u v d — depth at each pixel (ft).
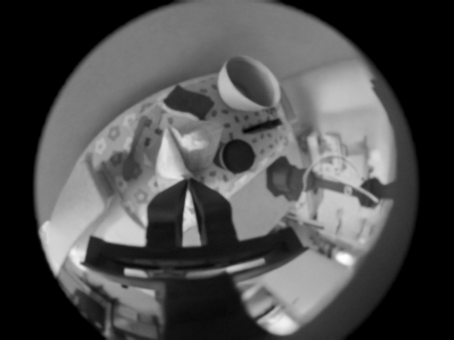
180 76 0.753
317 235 11.069
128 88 0.463
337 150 1.760
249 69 0.706
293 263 6.432
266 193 1.767
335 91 1.216
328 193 3.164
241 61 0.600
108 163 0.592
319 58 0.697
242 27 0.264
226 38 0.395
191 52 0.467
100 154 0.539
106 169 0.575
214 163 0.909
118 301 2.465
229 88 0.613
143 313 3.240
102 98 0.321
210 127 0.557
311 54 0.629
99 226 0.585
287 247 0.222
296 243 0.231
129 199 0.721
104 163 0.565
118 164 0.638
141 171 0.738
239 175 1.108
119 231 0.682
